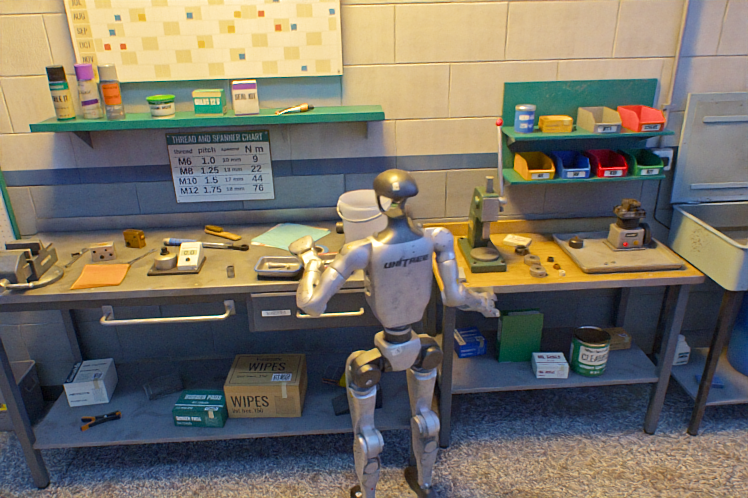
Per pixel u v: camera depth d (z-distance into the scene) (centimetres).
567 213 250.2
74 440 217.3
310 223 239.3
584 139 235.3
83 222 236.1
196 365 261.4
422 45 217.6
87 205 235.5
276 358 237.8
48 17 205.6
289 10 206.0
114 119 206.2
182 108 221.8
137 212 238.1
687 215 233.0
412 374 194.6
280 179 235.9
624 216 223.4
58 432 221.5
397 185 155.4
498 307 267.7
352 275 193.0
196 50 209.7
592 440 241.5
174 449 242.1
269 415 226.9
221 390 244.0
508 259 225.3
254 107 209.3
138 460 236.5
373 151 233.4
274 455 237.7
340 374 247.9
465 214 247.3
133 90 218.0
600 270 211.4
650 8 216.8
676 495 213.5
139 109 221.0
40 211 235.4
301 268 199.0
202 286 187.8
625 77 227.1
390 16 212.7
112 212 237.4
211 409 220.5
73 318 252.0
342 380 243.7
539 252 230.9
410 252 163.7
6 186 230.4
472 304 176.6
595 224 250.5
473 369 240.9
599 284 207.4
